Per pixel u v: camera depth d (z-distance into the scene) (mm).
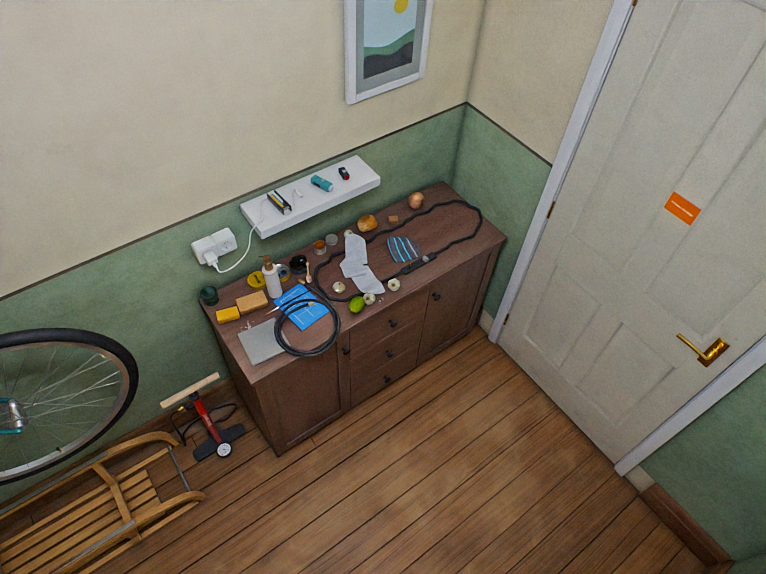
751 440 1800
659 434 2151
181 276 1910
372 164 2139
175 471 2428
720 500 2048
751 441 1802
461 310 2612
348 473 2458
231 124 1607
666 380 2007
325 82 1716
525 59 1875
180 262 1861
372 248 2217
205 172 1668
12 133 1247
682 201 1618
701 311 1745
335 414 2506
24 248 1464
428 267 2166
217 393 2558
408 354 2555
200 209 1756
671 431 2084
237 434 2536
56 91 1245
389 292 2078
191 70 1414
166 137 1503
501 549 2281
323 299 2044
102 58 1258
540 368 2685
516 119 2044
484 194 2422
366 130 1985
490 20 1926
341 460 2494
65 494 2342
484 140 2253
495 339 2899
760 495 1872
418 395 2719
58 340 1385
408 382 2763
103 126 1371
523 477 2479
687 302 1775
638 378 2135
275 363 1863
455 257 2206
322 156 1936
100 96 1315
